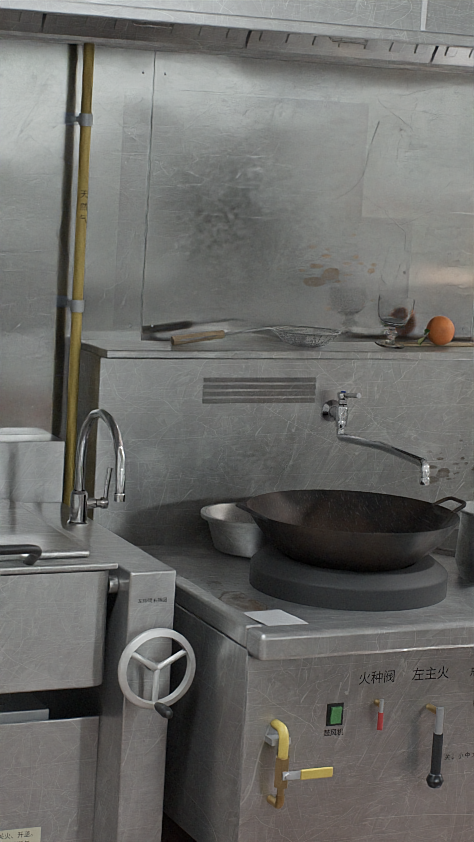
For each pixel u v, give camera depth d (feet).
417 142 17.067
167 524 16.076
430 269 17.335
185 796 14.097
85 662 13.655
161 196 16.137
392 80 16.862
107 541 14.472
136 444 15.839
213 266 16.440
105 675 14.014
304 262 16.796
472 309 17.589
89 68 15.446
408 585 14.200
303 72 16.493
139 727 13.771
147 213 16.109
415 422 16.919
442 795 13.928
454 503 17.227
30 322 15.837
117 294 16.116
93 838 14.279
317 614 13.921
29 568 13.325
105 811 14.046
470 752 13.968
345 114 16.726
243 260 16.549
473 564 15.133
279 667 13.185
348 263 16.978
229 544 15.595
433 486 17.106
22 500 15.712
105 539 14.536
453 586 15.039
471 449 17.208
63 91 15.631
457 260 17.437
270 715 13.218
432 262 17.332
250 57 16.266
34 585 13.395
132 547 14.320
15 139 15.529
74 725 14.063
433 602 14.403
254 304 16.661
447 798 13.950
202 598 13.804
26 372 15.894
